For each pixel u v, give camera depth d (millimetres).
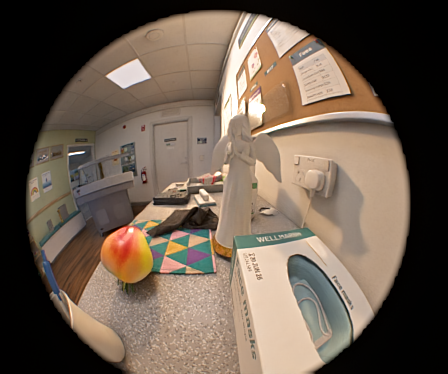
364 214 71
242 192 151
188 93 1517
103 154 1848
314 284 57
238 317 67
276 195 375
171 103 1774
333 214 149
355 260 73
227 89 800
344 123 73
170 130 2105
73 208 1097
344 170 111
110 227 1345
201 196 418
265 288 56
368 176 57
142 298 94
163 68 615
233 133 129
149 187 2499
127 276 84
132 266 92
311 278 63
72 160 2053
